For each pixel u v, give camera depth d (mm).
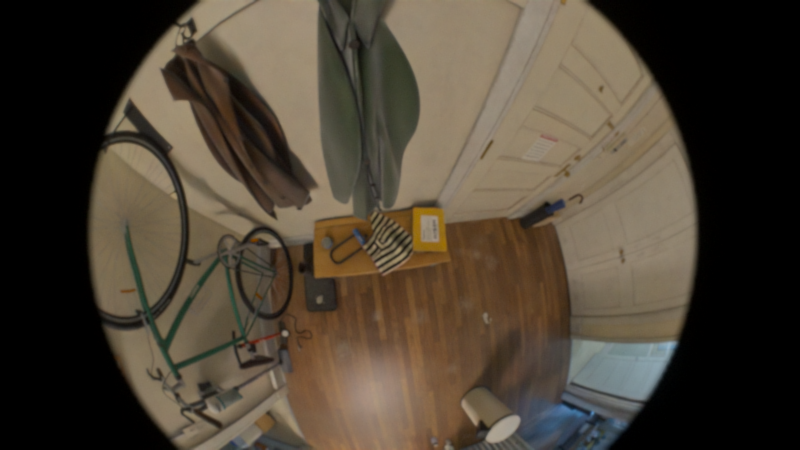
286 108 350
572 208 1306
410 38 221
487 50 226
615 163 541
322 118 322
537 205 1416
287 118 385
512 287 1428
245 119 262
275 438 687
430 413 1017
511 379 1096
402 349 1256
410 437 894
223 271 827
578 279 1245
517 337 1258
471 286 1437
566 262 1466
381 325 1322
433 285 1439
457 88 368
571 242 1380
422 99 411
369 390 1111
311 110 387
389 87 310
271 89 273
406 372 1183
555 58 159
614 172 621
